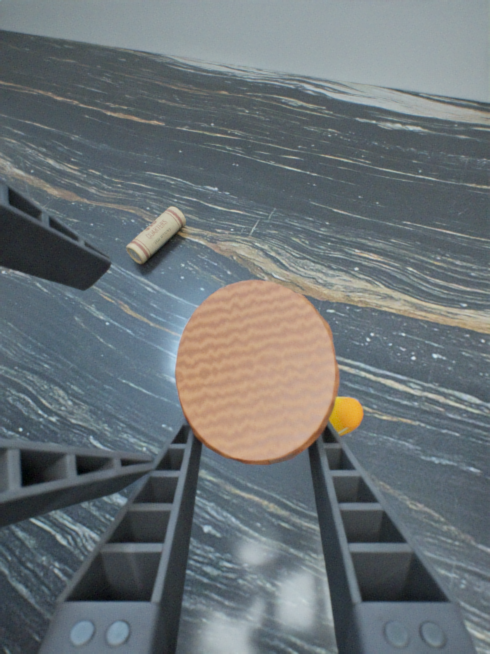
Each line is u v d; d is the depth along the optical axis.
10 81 0.762
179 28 0.696
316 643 0.294
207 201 0.539
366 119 0.587
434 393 0.376
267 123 0.608
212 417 0.132
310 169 0.547
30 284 0.500
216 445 0.129
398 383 0.384
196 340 0.141
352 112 0.599
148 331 0.446
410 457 0.350
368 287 0.442
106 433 0.392
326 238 0.483
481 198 0.487
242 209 0.524
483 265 0.440
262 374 0.133
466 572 0.305
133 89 0.699
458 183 0.504
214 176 0.562
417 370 0.389
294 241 0.487
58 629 0.083
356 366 0.398
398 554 0.099
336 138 0.573
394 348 0.403
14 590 0.333
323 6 0.575
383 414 0.371
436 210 0.486
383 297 0.434
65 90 0.723
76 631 0.082
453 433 0.356
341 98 0.619
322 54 0.624
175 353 0.428
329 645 0.293
